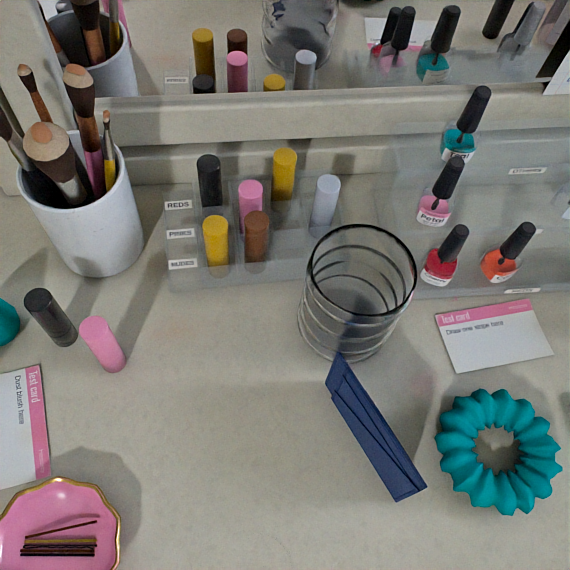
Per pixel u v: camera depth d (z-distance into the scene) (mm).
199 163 465
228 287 500
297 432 445
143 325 479
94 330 398
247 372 465
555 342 493
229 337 478
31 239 511
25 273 495
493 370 478
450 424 432
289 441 441
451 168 433
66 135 349
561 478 440
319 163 542
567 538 420
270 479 428
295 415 451
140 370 461
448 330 491
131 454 430
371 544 411
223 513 415
